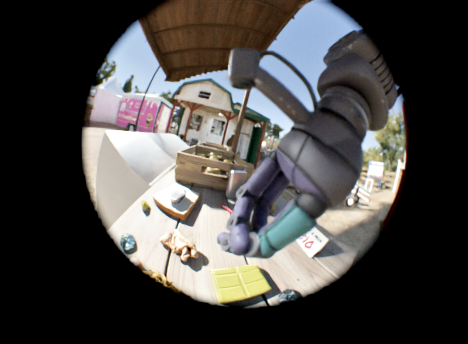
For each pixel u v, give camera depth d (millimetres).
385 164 3308
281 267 79
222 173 597
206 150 747
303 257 94
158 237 82
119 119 2472
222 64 2436
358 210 897
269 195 61
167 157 519
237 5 586
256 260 101
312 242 116
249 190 58
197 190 334
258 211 56
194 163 358
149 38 545
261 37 1463
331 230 669
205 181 373
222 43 1597
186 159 347
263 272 71
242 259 102
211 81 3290
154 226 100
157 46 897
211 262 81
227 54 2027
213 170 418
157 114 3468
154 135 581
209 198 308
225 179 398
